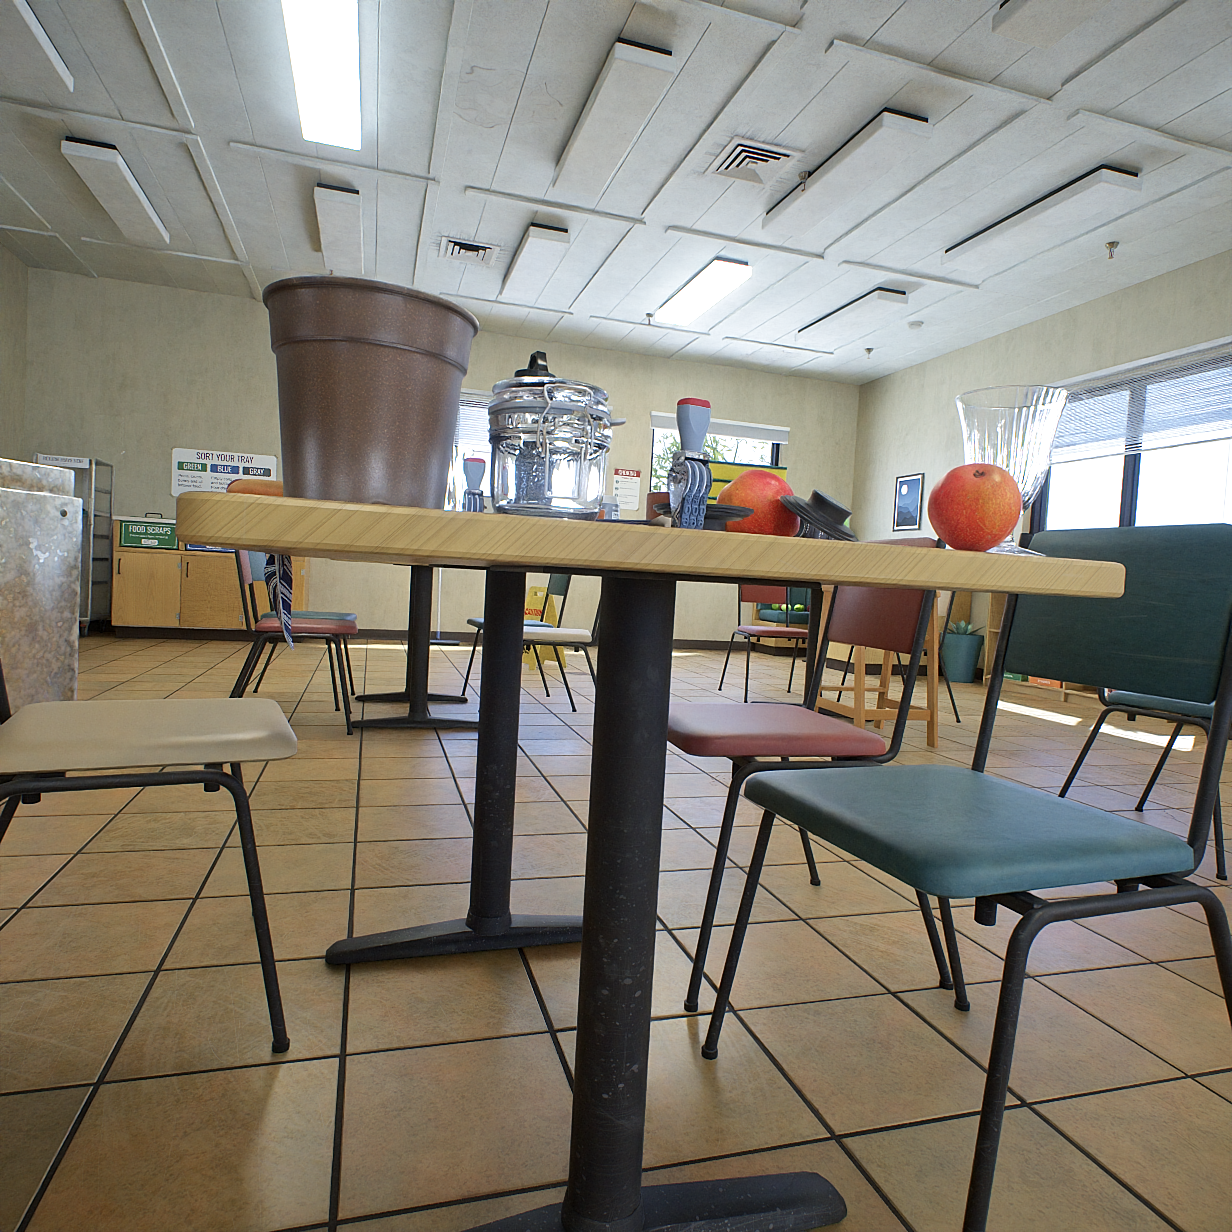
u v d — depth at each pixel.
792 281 6.010
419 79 3.776
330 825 2.169
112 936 1.479
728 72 3.597
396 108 4.026
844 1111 1.098
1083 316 6.115
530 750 3.220
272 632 3.257
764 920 1.710
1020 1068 1.222
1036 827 0.940
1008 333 6.839
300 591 6.801
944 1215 0.924
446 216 5.231
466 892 1.770
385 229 5.488
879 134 3.840
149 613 6.480
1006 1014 0.772
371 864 1.904
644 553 0.556
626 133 3.954
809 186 4.400
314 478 0.579
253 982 1.346
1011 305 6.250
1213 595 0.993
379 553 0.504
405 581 7.627
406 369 0.579
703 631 8.546
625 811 0.783
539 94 3.841
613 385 8.110
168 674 4.698
